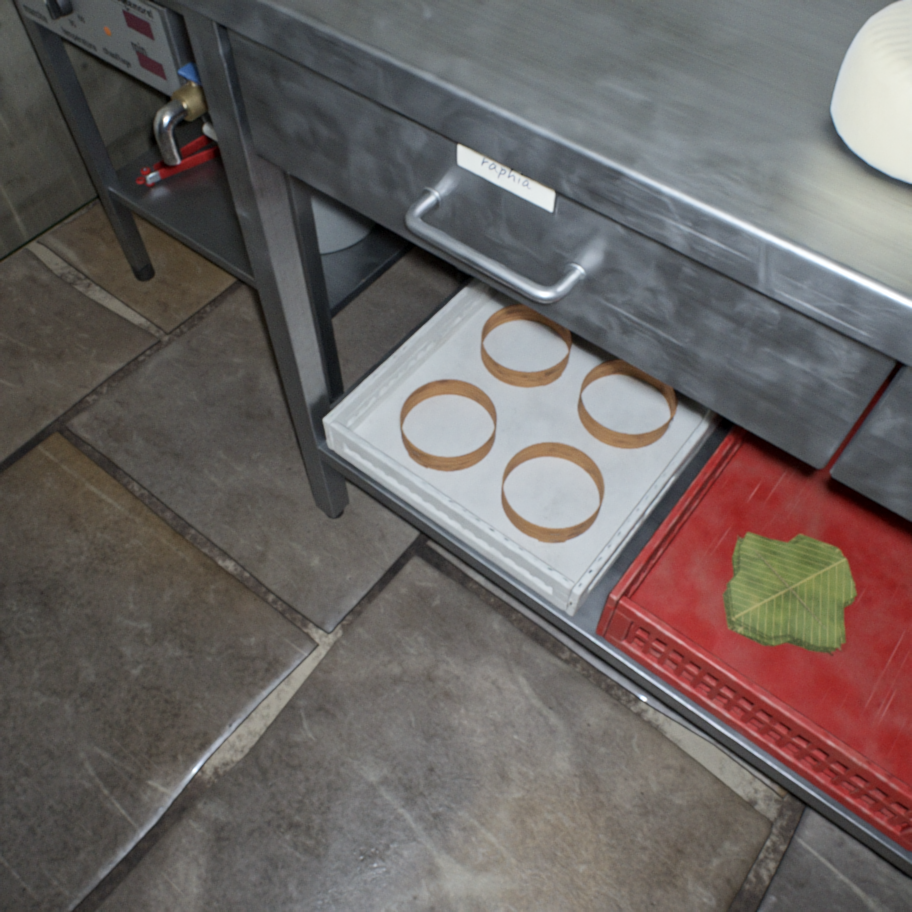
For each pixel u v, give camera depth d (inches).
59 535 52.26
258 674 47.47
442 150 23.35
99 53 43.66
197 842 42.69
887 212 17.33
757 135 18.71
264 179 31.18
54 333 61.32
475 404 46.37
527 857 42.35
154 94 69.04
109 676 47.38
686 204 17.72
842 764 35.93
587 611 40.31
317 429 44.31
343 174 27.08
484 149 20.37
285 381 41.71
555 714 46.29
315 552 51.66
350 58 21.20
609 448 44.79
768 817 43.67
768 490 43.39
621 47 20.57
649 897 41.39
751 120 19.00
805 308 17.56
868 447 20.83
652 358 23.66
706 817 43.41
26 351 60.38
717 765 45.08
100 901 41.47
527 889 41.56
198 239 54.14
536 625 49.40
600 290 23.13
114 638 48.62
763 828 43.15
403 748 45.26
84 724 45.91
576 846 42.64
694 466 44.84
